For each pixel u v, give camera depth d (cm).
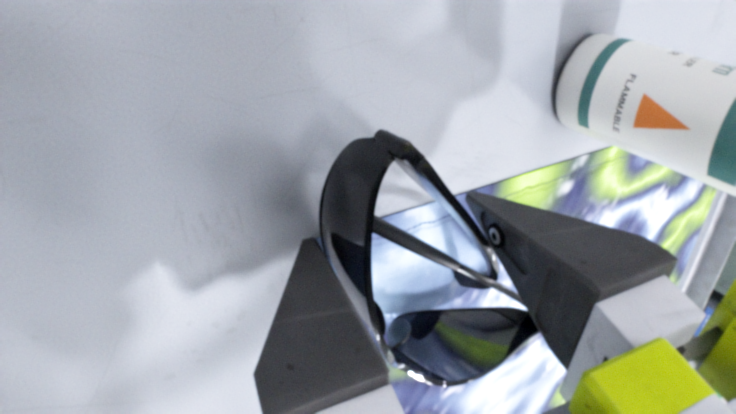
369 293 13.3
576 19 19.9
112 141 11.4
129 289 13.2
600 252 12.8
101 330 13.1
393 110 16.1
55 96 10.2
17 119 9.9
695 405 9.1
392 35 14.8
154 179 12.3
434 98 17.0
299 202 15.4
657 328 11.2
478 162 20.0
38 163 10.5
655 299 11.8
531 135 21.4
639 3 22.3
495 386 30.2
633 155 28.3
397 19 14.7
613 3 21.1
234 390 17.1
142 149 11.9
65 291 12.1
